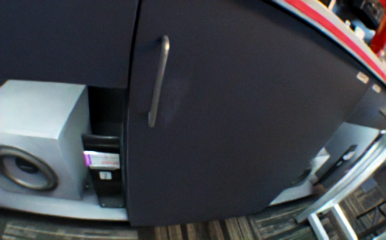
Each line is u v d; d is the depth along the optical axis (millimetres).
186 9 206
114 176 489
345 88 381
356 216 1023
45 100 465
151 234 668
